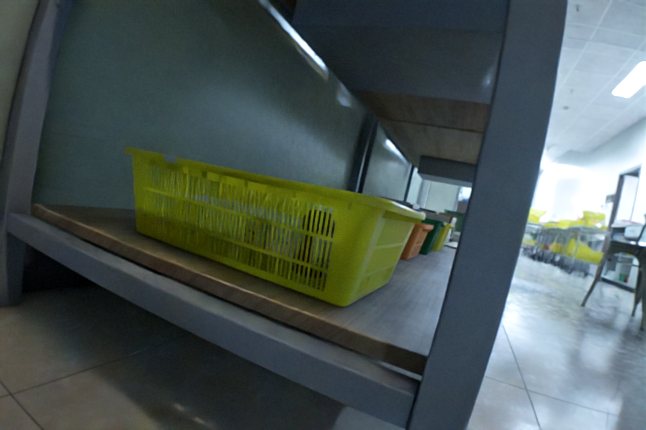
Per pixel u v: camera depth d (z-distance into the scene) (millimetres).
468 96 1001
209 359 531
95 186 666
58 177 593
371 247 354
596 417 571
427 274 714
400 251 512
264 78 1087
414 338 314
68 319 531
